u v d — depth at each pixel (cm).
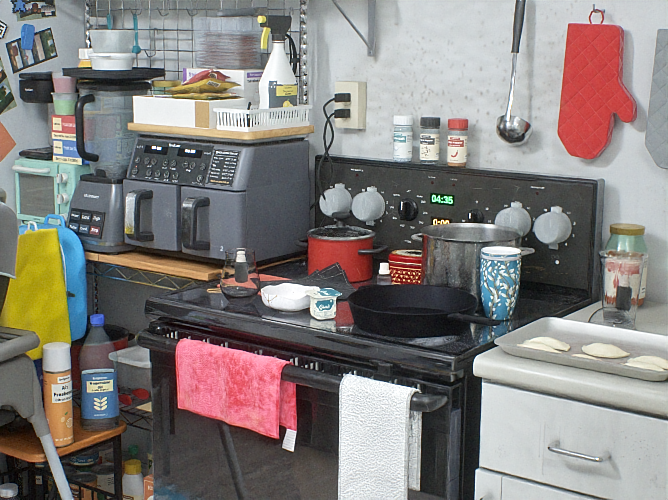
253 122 269.4
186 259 290.5
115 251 294.7
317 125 300.7
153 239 285.6
